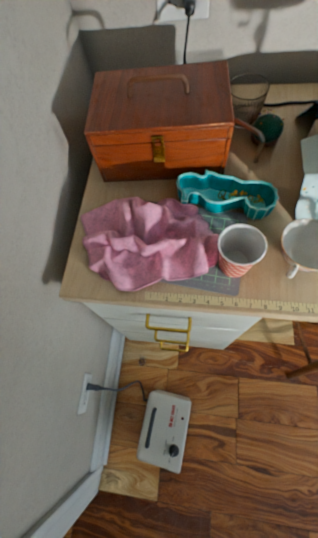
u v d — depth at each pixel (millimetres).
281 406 1053
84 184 748
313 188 491
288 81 712
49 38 535
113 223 575
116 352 1153
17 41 444
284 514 928
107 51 695
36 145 514
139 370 1163
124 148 532
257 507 943
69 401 736
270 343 1147
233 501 957
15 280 476
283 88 682
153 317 661
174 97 512
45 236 565
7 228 447
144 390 1130
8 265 455
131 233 544
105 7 612
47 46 530
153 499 984
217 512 950
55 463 675
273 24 605
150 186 608
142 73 551
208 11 594
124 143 520
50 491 657
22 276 495
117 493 1003
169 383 1130
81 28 655
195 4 575
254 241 462
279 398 1064
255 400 1071
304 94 666
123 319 738
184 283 506
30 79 484
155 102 512
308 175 479
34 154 509
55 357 641
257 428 1034
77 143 689
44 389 599
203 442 1035
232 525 932
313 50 642
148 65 715
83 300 529
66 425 726
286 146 609
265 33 622
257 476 977
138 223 545
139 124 494
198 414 1074
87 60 718
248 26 614
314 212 524
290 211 544
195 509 960
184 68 542
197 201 561
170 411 873
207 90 509
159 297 503
